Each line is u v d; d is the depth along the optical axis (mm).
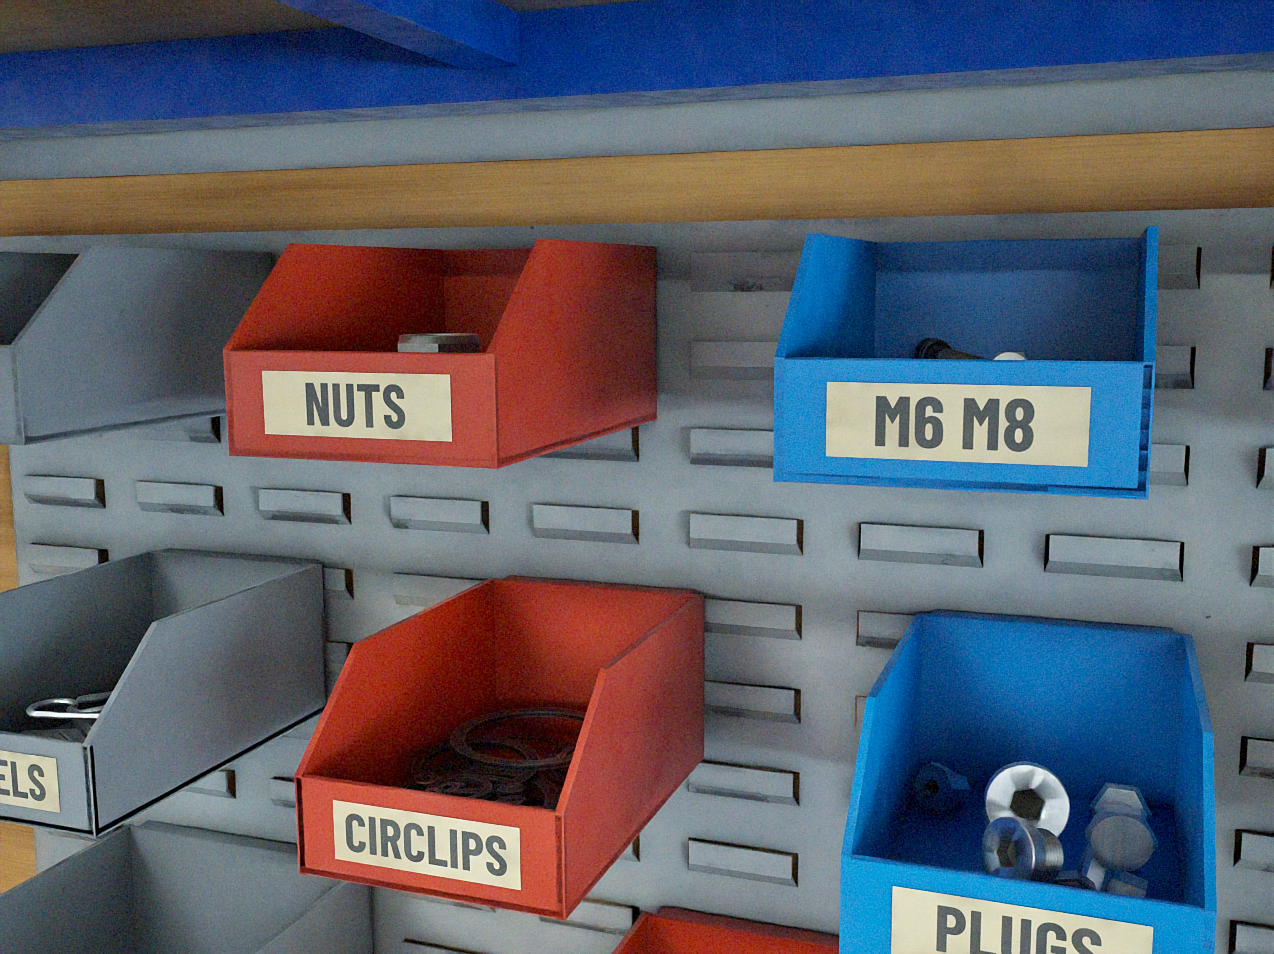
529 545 600
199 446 658
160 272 547
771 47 568
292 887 658
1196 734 412
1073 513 515
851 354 476
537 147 676
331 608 643
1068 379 352
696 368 557
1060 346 497
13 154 796
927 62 546
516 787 494
